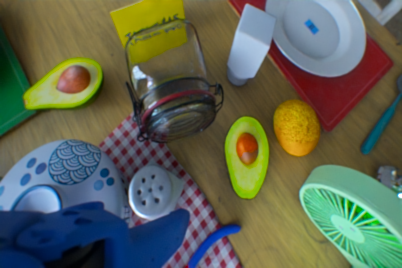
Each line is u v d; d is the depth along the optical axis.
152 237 0.084
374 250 0.194
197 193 0.257
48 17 0.313
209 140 0.281
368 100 0.329
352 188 0.180
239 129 0.245
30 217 0.062
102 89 0.287
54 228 0.054
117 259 0.067
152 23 0.283
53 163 0.165
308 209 0.260
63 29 0.309
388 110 0.316
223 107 0.298
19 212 0.065
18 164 0.167
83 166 0.168
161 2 0.273
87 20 0.319
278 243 0.251
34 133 0.259
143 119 0.206
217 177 0.267
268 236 0.252
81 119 0.271
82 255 0.056
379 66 0.345
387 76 0.348
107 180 0.170
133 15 0.264
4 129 0.251
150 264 0.082
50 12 0.316
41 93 0.243
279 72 0.327
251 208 0.260
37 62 0.289
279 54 0.330
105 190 0.166
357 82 0.330
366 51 0.352
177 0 0.282
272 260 0.244
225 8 0.356
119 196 0.171
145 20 0.276
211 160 0.273
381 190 0.171
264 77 0.321
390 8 0.539
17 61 0.280
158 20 0.285
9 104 0.261
